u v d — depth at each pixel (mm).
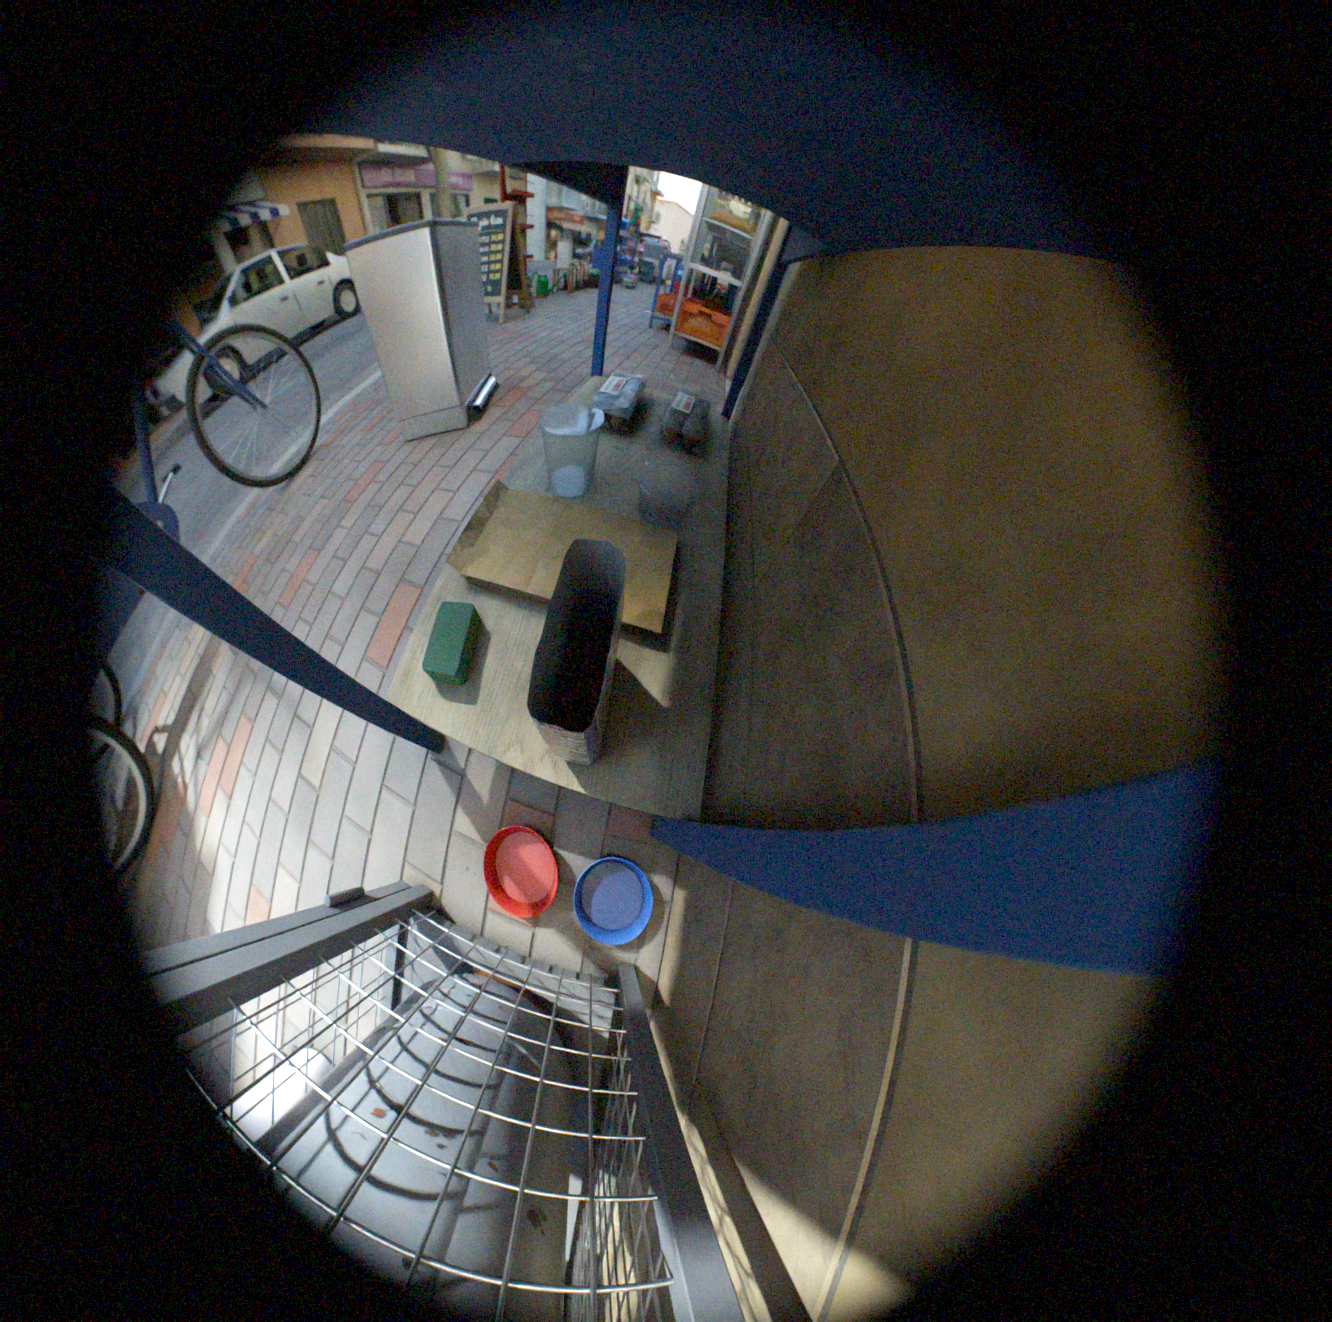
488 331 1247
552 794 470
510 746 321
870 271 149
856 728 173
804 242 228
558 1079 170
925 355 108
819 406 287
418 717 294
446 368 553
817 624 250
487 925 348
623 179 255
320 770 312
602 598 303
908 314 114
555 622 230
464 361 611
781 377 440
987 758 73
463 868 373
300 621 378
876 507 181
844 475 228
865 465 196
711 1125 116
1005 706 68
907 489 145
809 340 321
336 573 457
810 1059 91
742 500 593
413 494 611
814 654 247
